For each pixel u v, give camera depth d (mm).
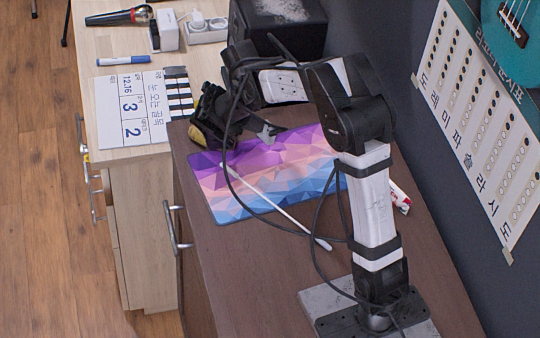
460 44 1174
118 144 1565
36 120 2590
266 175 1393
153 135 1588
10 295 2148
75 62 2793
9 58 2783
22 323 2096
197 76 1723
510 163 1090
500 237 1156
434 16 1248
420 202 1392
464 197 1262
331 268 1283
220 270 1260
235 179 1381
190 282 1681
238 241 1300
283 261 1283
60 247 2270
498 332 1210
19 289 2164
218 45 1798
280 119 1492
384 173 1023
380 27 1489
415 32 1335
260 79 1145
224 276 1254
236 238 1304
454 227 1319
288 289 1249
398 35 1411
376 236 1055
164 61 1746
